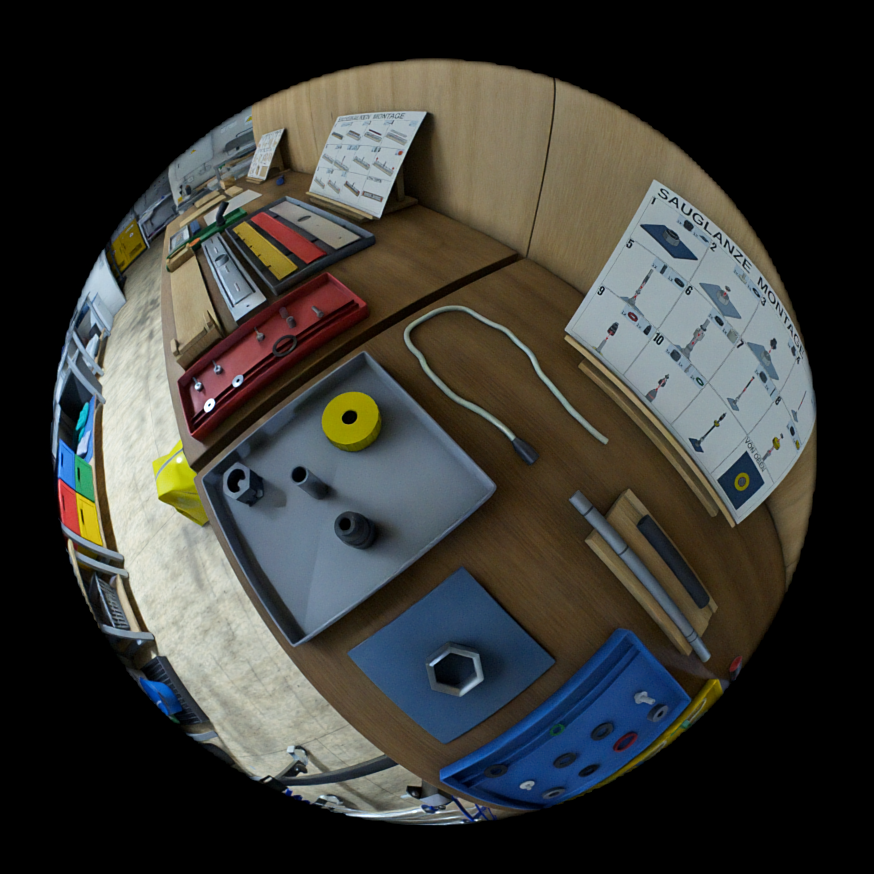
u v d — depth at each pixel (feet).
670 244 0.840
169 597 3.194
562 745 0.689
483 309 1.523
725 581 0.915
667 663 0.801
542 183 1.272
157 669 2.291
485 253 1.751
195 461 1.198
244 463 1.179
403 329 1.465
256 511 1.098
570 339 1.340
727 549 0.982
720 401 0.935
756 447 0.826
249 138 5.152
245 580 0.995
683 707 0.593
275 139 2.389
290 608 0.953
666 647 0.838
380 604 0.986
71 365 2.825
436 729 0.758
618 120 0.526
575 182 1.105
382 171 1.661
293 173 2.967
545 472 1.176
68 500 2.017
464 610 0.955
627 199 0.956
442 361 1.383
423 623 0.937
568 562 1.034
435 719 0.778
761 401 0.758
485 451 1.212
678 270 0.871
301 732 2.540
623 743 0.622
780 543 0.937
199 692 2.529
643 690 0.754
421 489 1.141
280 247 1.870
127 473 4.020
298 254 1.737
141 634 2.475
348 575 1.014
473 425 1.257
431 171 1.753
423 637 0.916
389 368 1.370
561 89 0.520
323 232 1.858
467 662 0.876
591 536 1.026
